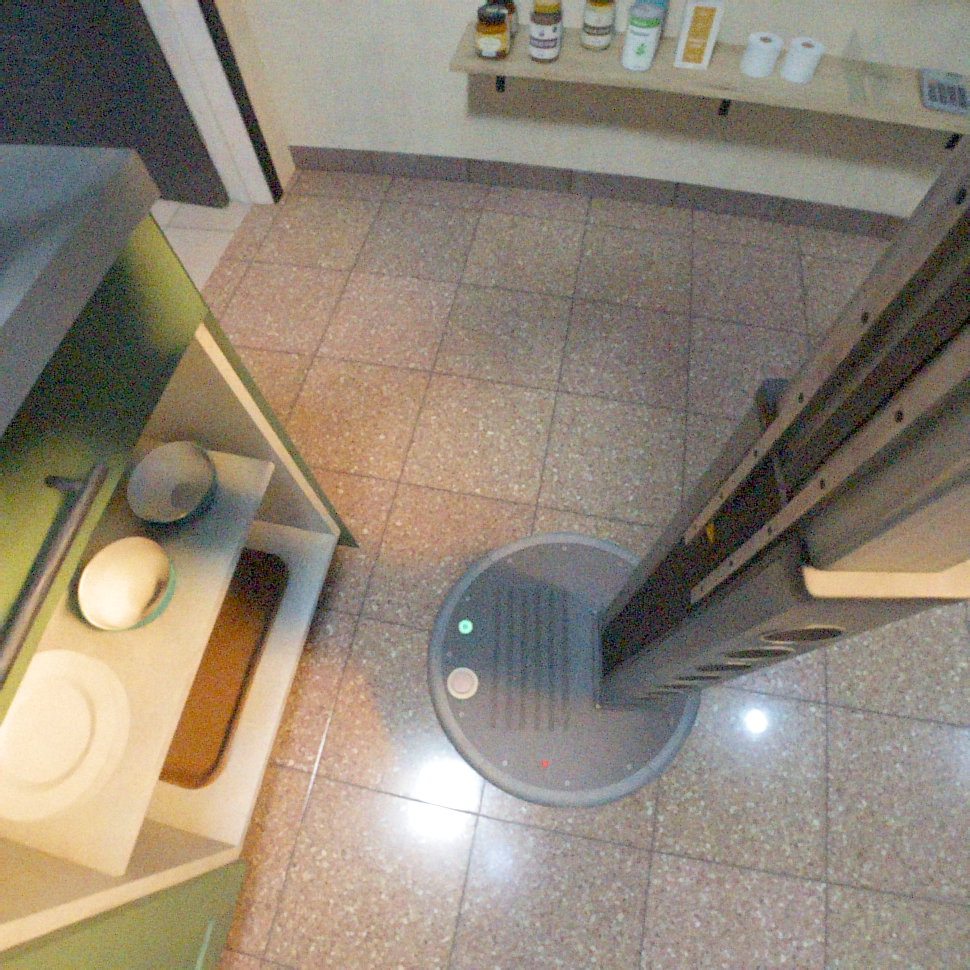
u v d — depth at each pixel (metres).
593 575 0.945
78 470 0.428
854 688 1.050
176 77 1.380
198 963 0.756
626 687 0.692
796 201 1.539
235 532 0.782
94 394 0.431
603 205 1.659
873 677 1.057
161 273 0.479
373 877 0.946
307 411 1.371
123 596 0.740
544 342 1.436
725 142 1.448
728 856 0.939
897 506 0.219
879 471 0.231
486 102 1.490
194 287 0.531
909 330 0.208
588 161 1.588
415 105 1.536
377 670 1.103
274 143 1.644
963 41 1.115
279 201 1.722
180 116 1.441
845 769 0.989
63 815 0.614
